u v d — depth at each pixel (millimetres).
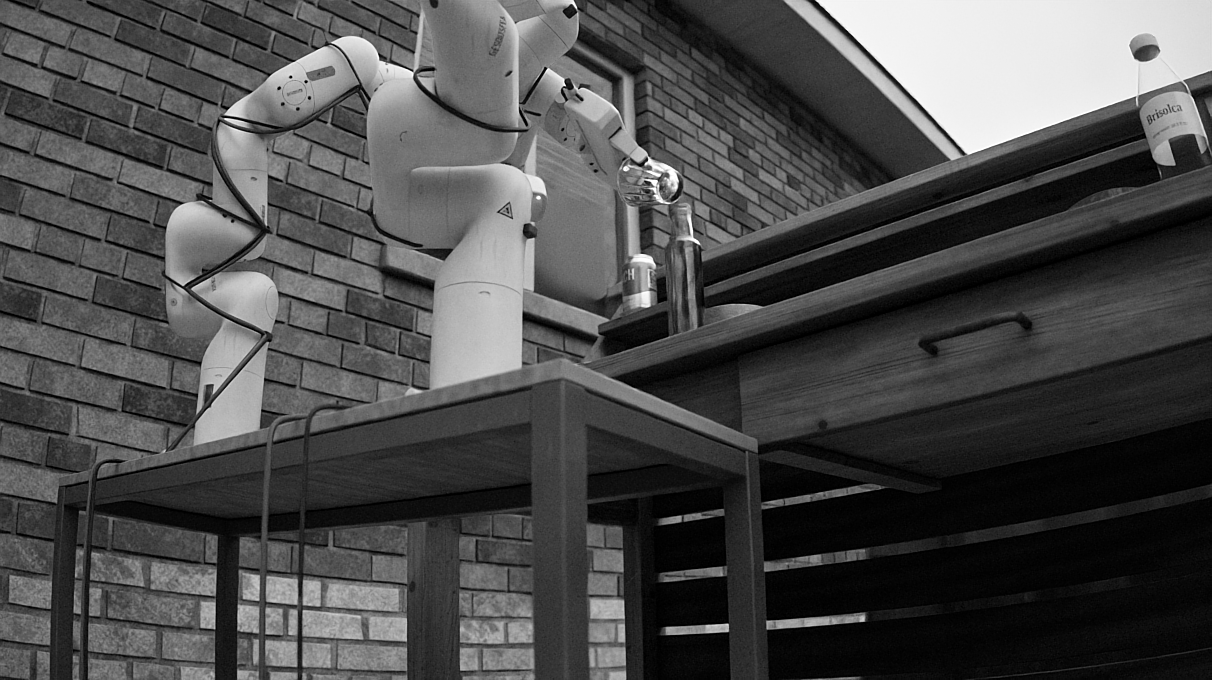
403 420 717
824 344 912
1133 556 1066
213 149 1166
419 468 933
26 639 1414
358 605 2043
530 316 2703
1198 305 645
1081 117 1199
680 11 3898
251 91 2134
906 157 5201
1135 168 1081
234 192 1164
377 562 2116
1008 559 1200
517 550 2463
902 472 1165
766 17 3977
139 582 1644
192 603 1725
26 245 1599
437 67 831
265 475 757
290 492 1086
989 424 936
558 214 4192
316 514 1219
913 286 820
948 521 1283
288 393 2044
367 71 1226
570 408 634
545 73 1194
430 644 1250
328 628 1964
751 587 835
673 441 756
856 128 4904
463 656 2232
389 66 1320
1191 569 1636
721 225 3680
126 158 1833
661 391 1076
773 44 4178
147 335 1794
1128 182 1120
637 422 712
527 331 2701
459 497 1073
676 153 3560
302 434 789
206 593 1756
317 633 1939
